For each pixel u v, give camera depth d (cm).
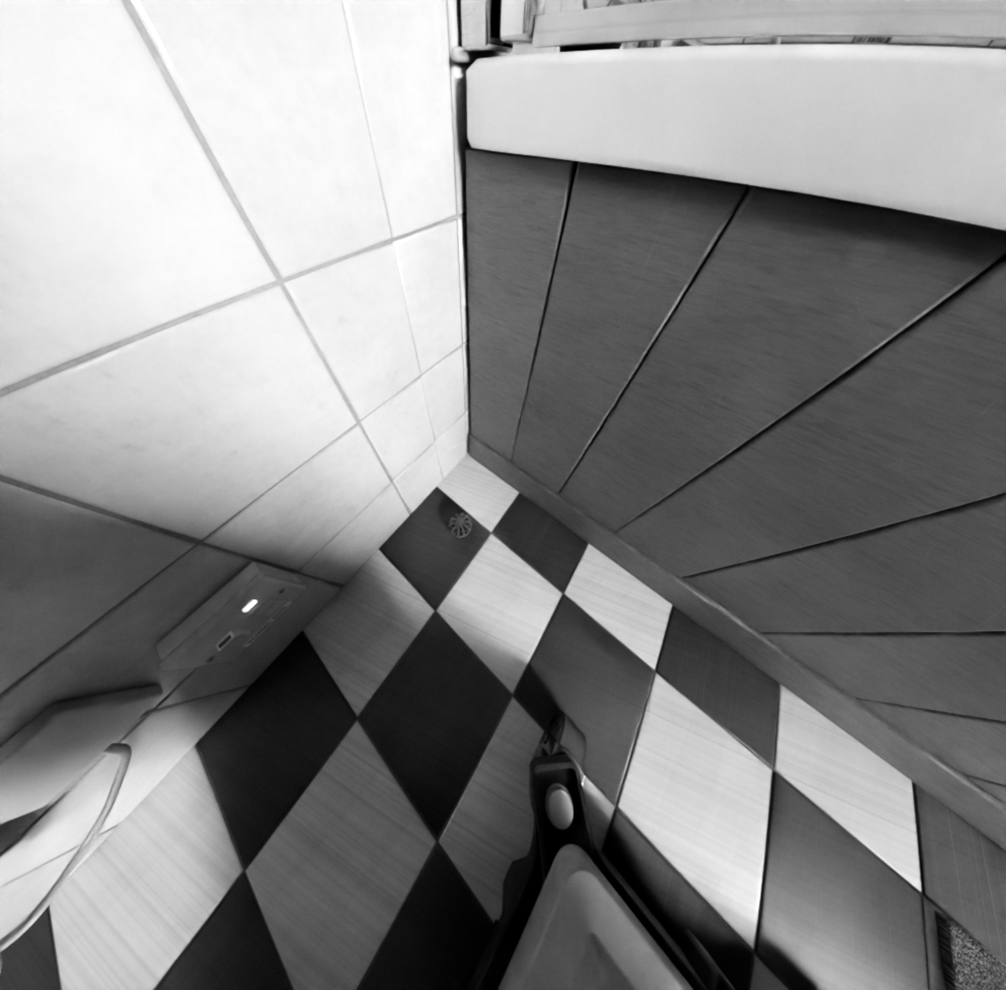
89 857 27.6
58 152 9.2
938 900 24.9
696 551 32.2
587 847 23.2
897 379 13.8
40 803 18.9
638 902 22.4
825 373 15.7
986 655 18.2
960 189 9.2
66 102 8.9
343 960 24.2
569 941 17.8
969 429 13.1
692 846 28.1
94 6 8.4
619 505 36.6
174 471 17.1
